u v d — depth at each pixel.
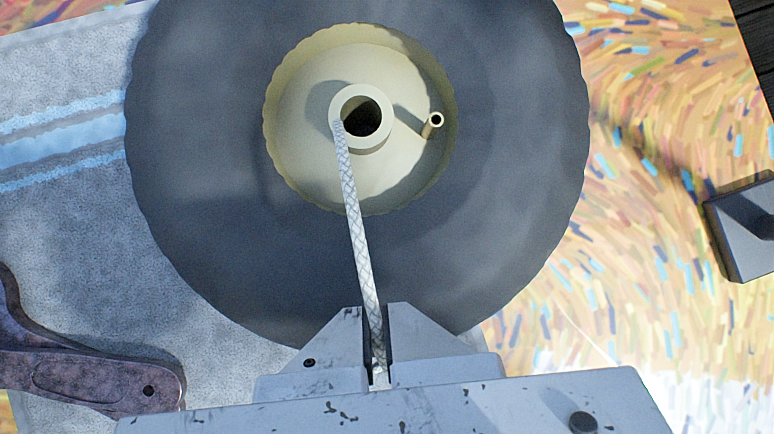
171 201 0.259
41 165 0.339
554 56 0.270
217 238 0.259
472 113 0.273
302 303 0.260
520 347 0.352
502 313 0.352
